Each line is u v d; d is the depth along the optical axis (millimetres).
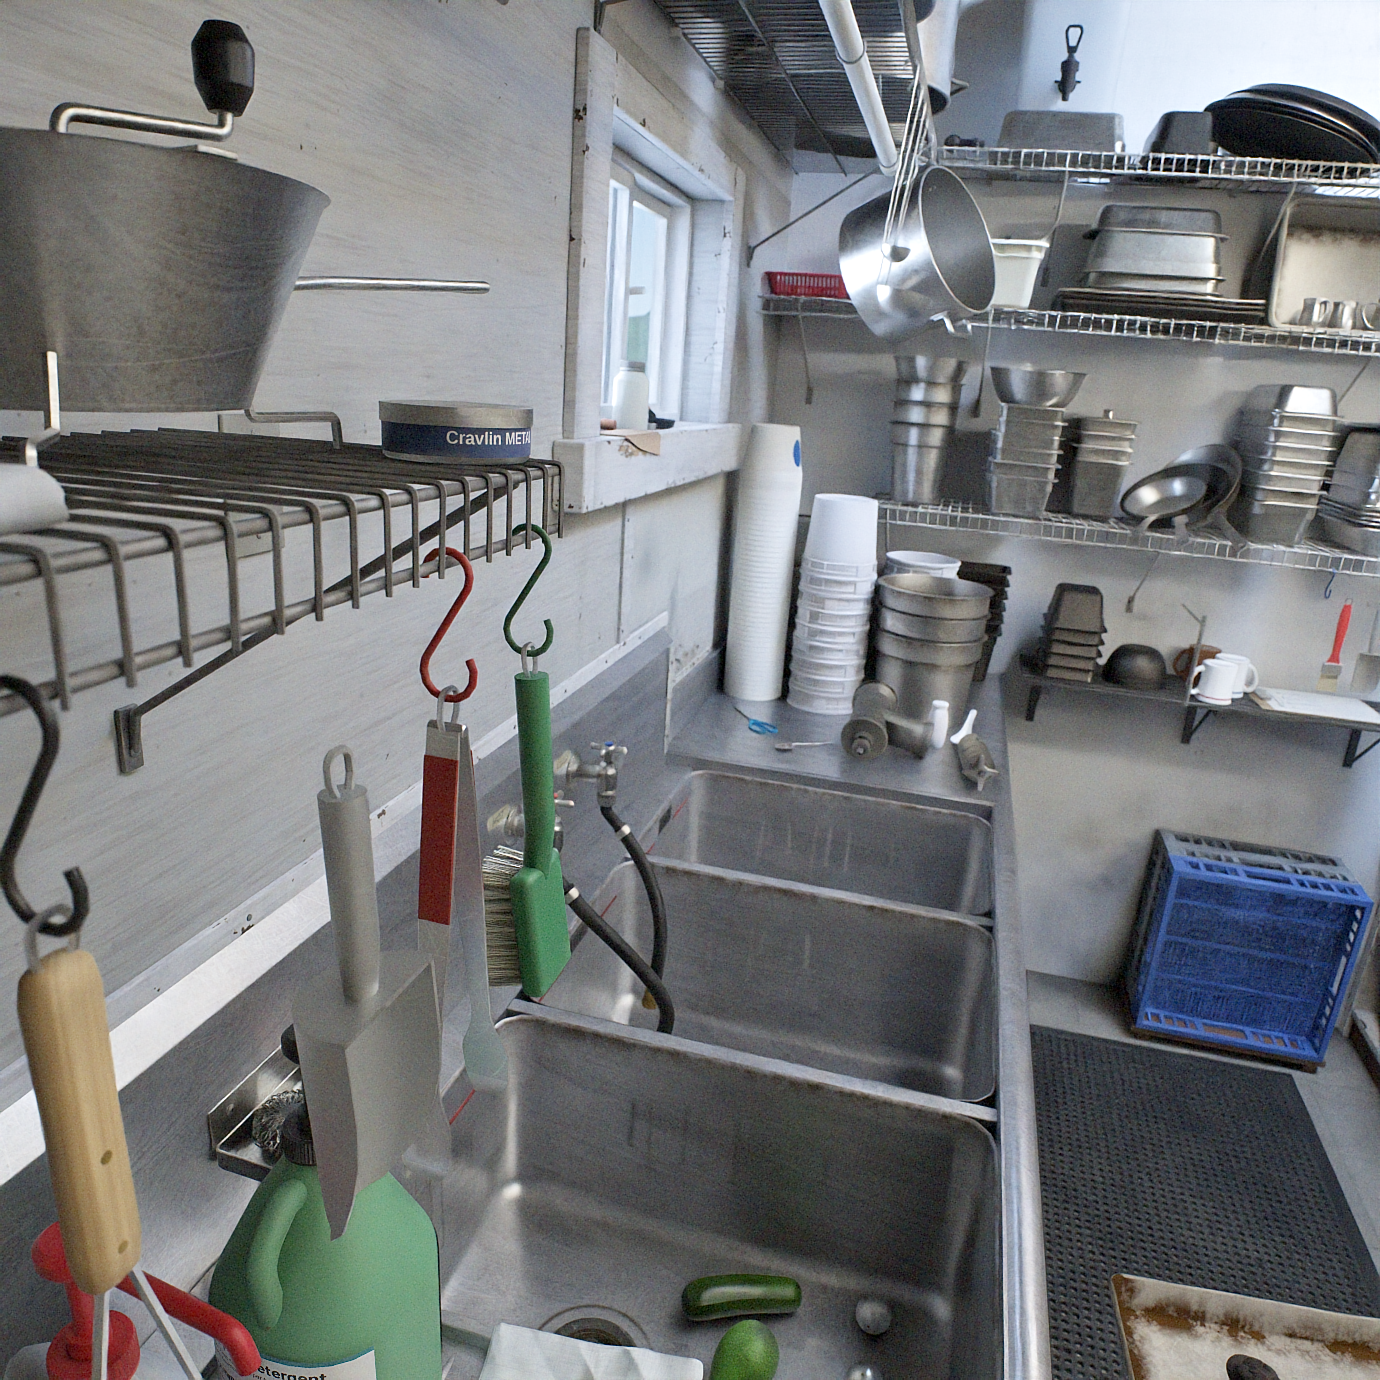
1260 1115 2507
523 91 1152
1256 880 2598
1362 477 2295
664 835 1946
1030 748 2938
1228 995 2948
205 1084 812
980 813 1969
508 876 663
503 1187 1329
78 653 667
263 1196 665
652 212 1979
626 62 1388
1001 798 1996
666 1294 1203
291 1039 637
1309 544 2473
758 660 2472
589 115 1295
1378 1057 2634
